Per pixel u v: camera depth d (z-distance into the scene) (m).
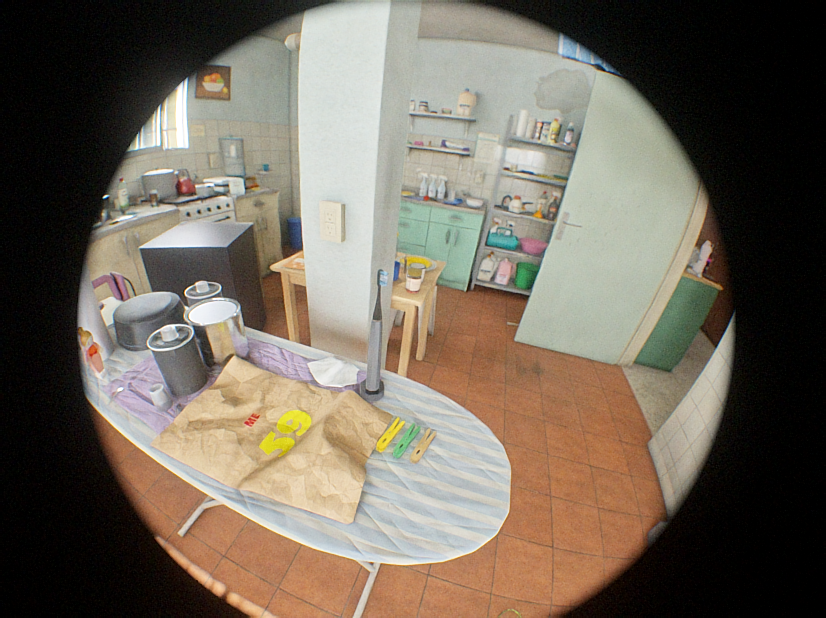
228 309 0.561
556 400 1.878
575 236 1.914
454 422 0.540
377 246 0.914
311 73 0.672
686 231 1.685
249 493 0.382
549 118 2.533
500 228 3.001
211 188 2.102
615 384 2.082
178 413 0.469
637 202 1.691
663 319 2.113
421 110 2.714
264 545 0.996
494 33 2.097
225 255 1.468
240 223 1.839
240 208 2.335
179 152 2.126
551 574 0.995
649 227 1.738
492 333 2.518
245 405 0.503
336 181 0.801
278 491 0.380
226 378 0.550
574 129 2.509
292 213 3.861
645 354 2.295
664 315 2.096
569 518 1.204
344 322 1.046
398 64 0.693
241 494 0.379
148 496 1.034
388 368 1.972
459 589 0.947
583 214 1.831
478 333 2.492
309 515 0.371
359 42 0.606
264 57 2.548
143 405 0.471
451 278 3.151
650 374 2.239
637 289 1.954
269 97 2.849
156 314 0.601
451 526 0.380
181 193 2.110
